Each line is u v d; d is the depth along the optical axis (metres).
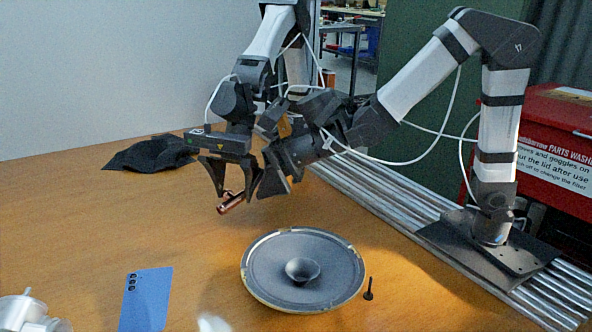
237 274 0.684
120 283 0.656
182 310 0.606
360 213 0.876
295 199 0.924
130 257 0.717
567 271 0.671
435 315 0.611
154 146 1.107
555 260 0.700
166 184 0.974
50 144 1.121
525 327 0.594
